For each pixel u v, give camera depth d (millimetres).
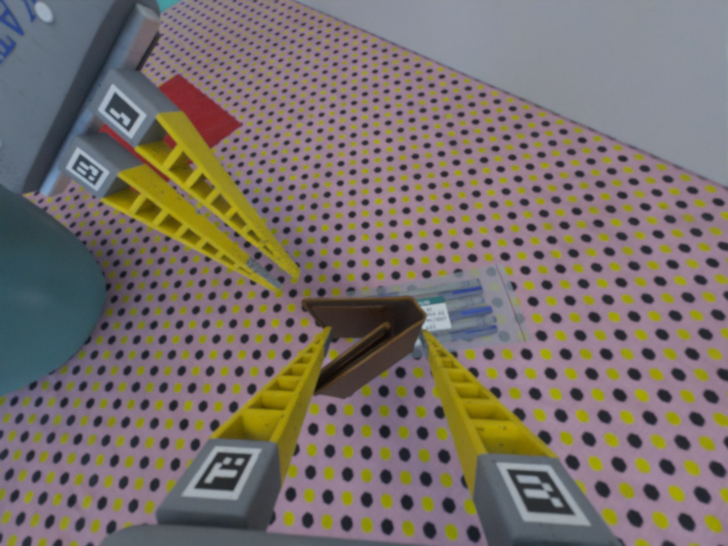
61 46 106
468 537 241
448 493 254
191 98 544
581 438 256
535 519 65
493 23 381
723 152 308
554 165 371
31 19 101
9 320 259
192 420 311
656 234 317
